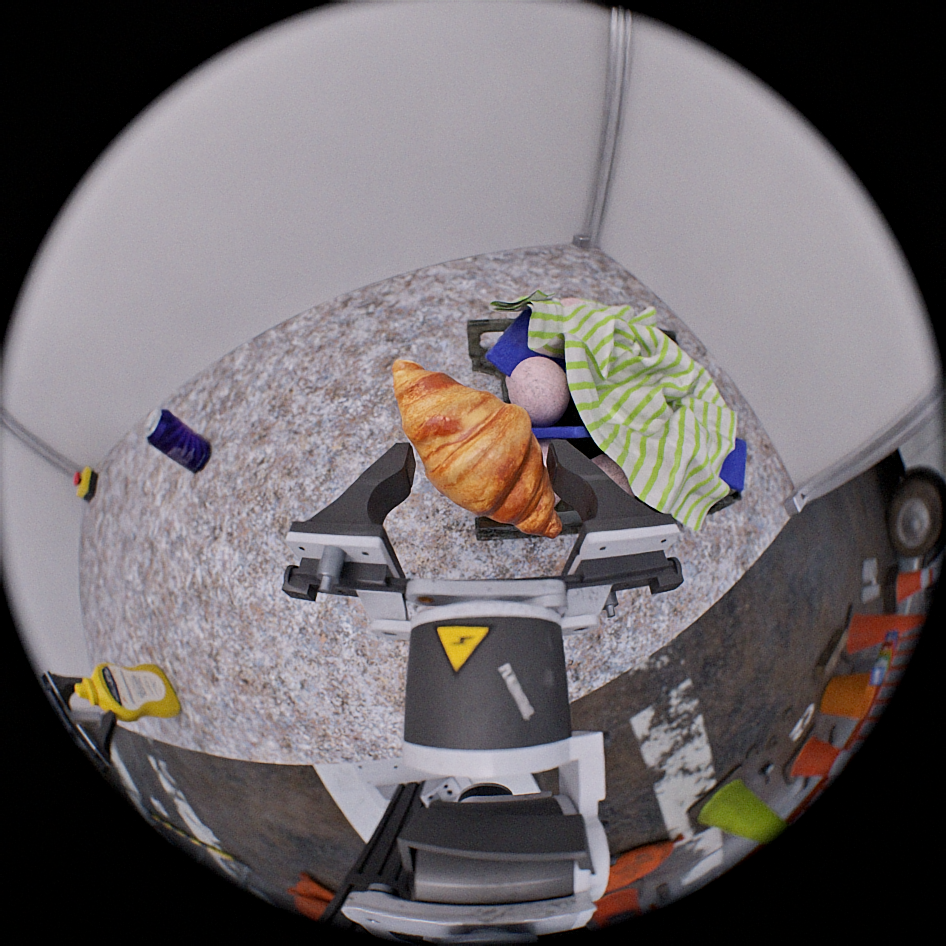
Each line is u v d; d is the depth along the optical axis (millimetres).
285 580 113
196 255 270
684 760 589
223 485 351
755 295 272
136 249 172
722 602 872
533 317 250
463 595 94
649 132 230
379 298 487
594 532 109
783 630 747
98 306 177
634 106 200
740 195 184
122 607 256
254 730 212
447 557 309
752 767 430
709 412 265
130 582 279
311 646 269
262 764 625
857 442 165
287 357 442
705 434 231
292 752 206
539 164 367
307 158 239
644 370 264
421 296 481
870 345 101
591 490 140
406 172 330
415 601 99
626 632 266
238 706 225
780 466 328
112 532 317
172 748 511
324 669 259
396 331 445
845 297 114
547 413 273
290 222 326
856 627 497
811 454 263
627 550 112
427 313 460
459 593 94
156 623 257
